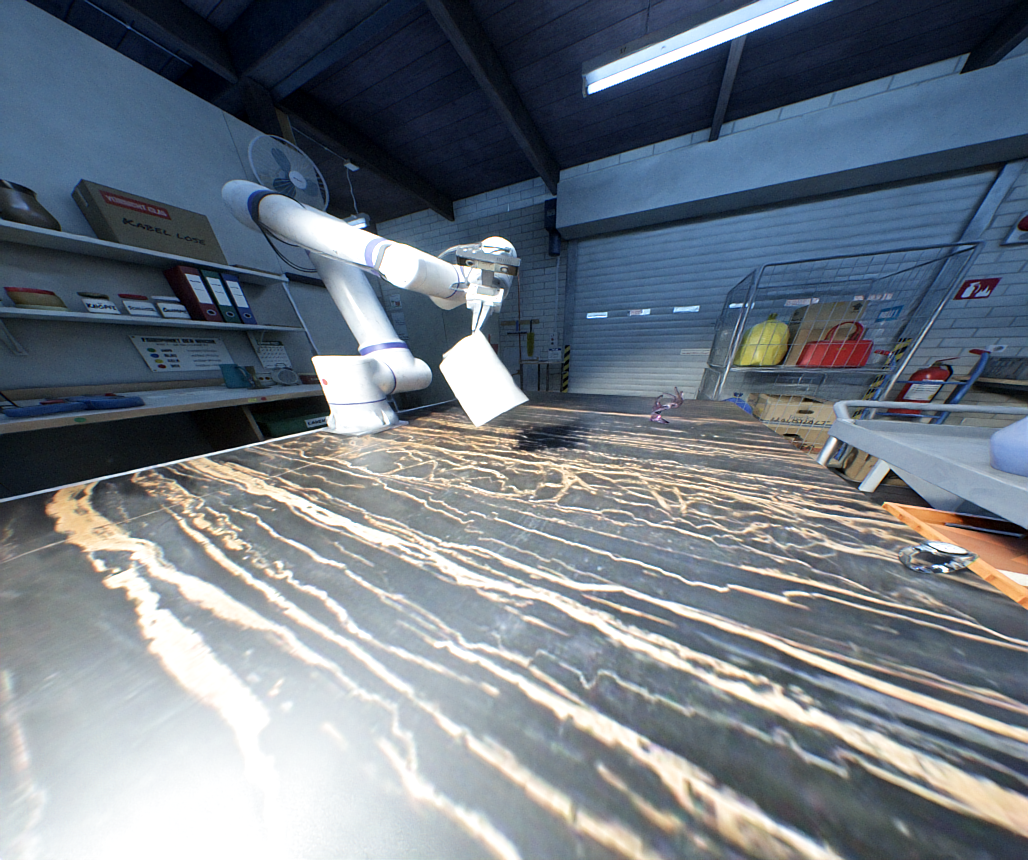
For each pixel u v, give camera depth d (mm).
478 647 219
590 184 1998
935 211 1629
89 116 1025
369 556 319
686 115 1779
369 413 806
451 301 724
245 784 150
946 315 1815
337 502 437
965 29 1314
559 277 2665
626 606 254
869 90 1575
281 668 205
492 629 234
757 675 199
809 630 231
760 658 210
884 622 237
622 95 1639
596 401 1346
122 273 1149
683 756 159
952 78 1291
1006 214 1572
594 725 173
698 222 2060
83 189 949
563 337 2886
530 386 3319
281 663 209
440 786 149
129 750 163
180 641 225
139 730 172
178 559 317
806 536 349
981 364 1537
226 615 248
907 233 1702
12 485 1029
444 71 1493
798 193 1747
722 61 1451
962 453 501
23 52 908
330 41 1204
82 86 1003
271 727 173
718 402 1297
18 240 931
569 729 171
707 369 2284
